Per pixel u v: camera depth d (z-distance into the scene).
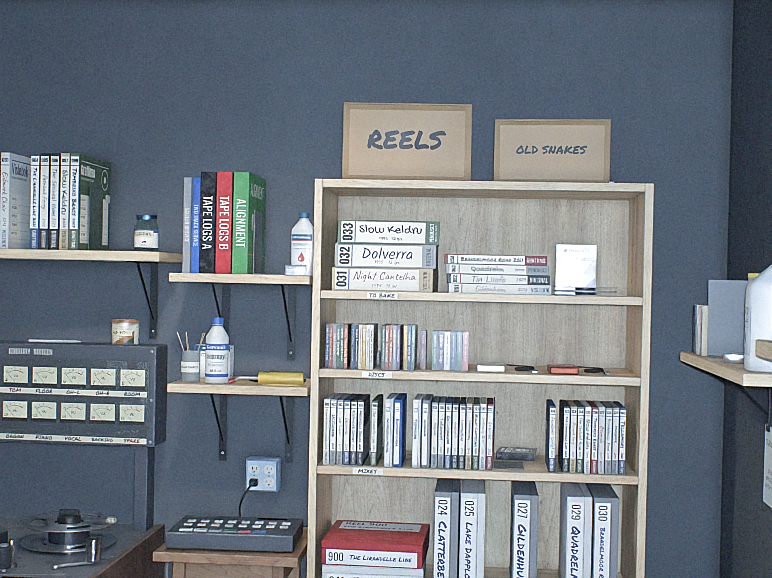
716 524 3.489
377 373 3.191
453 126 3.211
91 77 3.636
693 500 3.494
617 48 3.500
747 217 3.224
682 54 3.484
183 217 3.346
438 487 3.269
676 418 3.496
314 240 3.199
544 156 3.201
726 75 3.474
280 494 3.598
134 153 3.627
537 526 3.176
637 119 3.497
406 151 3.215
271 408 3.598
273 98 3.589
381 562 3.214
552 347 3.498
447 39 3.542
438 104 3.212
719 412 3.485
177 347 3.621
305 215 3.456
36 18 3.649
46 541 3.246
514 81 3.527
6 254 3.353
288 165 3.587
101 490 3.645
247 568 3.240
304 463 3.591
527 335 3.504
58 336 3.652
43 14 3.647
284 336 3.593
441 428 3.200
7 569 2.977
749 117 3.225
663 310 3.496
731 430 3.369
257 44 3.591
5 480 3.671
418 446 3.201
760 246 3.065
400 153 3.216
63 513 3.259
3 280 3.666
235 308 3.605
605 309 3.484
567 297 3.147
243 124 3.597
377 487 3.546
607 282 3.482
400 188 3.200
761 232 3.057
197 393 3.617
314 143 3.579
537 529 3.176
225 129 3.602
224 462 3.612
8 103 3.659
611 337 3.483
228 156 3.602
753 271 3.139
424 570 3.310
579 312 3.490
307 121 3.581
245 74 3.595
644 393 3.128
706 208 3.483
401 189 3.234
